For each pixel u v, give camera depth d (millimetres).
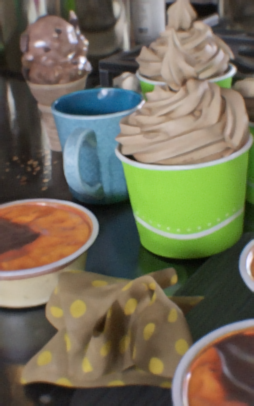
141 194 500
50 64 686
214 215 494
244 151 483
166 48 689
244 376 332
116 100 636
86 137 558
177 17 687
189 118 477
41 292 462
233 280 478
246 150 486
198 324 433
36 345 432
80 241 479
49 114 726
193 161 479
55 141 744
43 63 687
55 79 690
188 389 326
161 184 482
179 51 482
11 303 466
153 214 502
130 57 941
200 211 489
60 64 690
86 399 377
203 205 487
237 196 503
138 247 540
